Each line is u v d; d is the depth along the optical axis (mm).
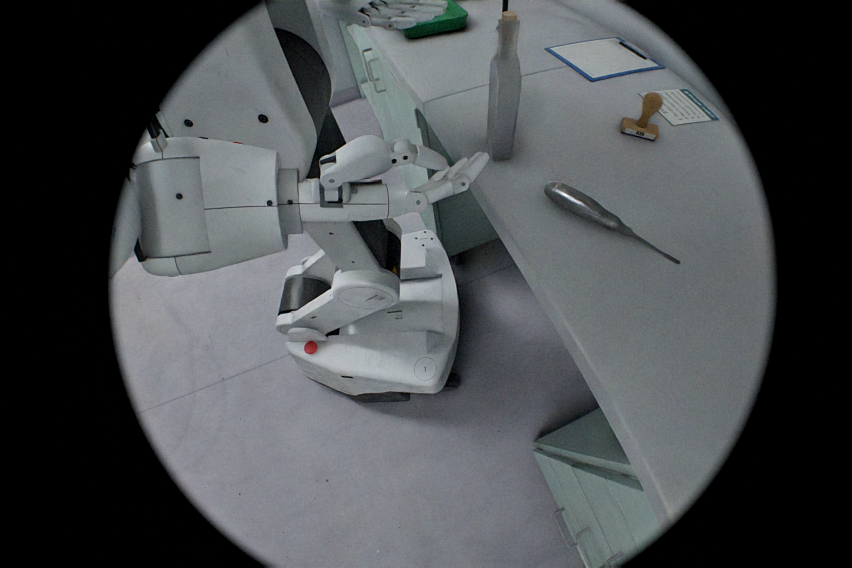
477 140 467
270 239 210
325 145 388
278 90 247
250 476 1041
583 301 332
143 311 1428
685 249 351
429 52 621
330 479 1029
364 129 1925
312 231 492
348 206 219
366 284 609
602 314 323
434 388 851
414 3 330
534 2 750
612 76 533
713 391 273
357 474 1033
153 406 1181
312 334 824
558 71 551
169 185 168
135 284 1522
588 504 533
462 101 519
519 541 897
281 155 309
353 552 911
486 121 488
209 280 1478
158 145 152
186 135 268
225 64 211
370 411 1134
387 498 991
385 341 867
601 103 495
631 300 327
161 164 162
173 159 165
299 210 220
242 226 197
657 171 413
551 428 1056
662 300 324
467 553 892
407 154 189
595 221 368
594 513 513
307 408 1153
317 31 321
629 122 442
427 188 263
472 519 942
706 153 427
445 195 249
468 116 497
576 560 844
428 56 612
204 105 242
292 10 286
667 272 339
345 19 325
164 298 1453
